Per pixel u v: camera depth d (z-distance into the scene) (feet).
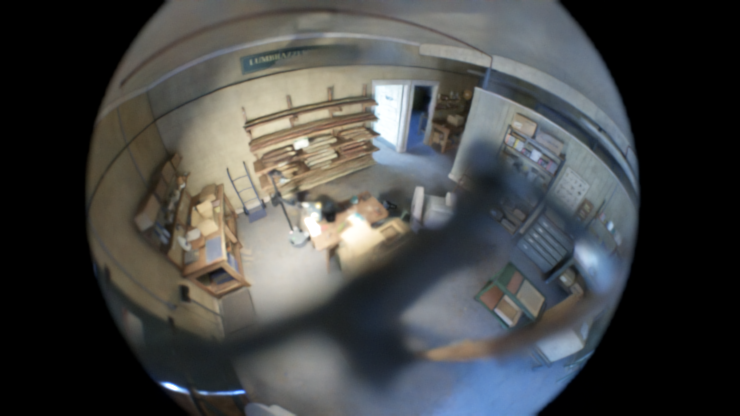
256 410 2.663
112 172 1.860
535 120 7.151
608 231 3.433
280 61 5.775
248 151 9.772
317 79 9.542
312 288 0.789
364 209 8.805
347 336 0.759
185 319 3.781
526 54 3.952
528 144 7.668
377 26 6.317
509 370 4.163
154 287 2.964
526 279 1.354
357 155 12.577
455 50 9.196
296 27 5.452
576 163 5.539
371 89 11.932
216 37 3.296
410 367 1.214
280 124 10.028
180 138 6.615
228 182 9.990
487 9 1.869
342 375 0.657
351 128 12.534
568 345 2.138
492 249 9.542
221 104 7.243
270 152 10.047
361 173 15.138
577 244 0.774
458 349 2.842
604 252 0.486
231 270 6.552
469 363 5.088
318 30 6.882
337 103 10.294
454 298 7.606
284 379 4.762
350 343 0.738
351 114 11.806
